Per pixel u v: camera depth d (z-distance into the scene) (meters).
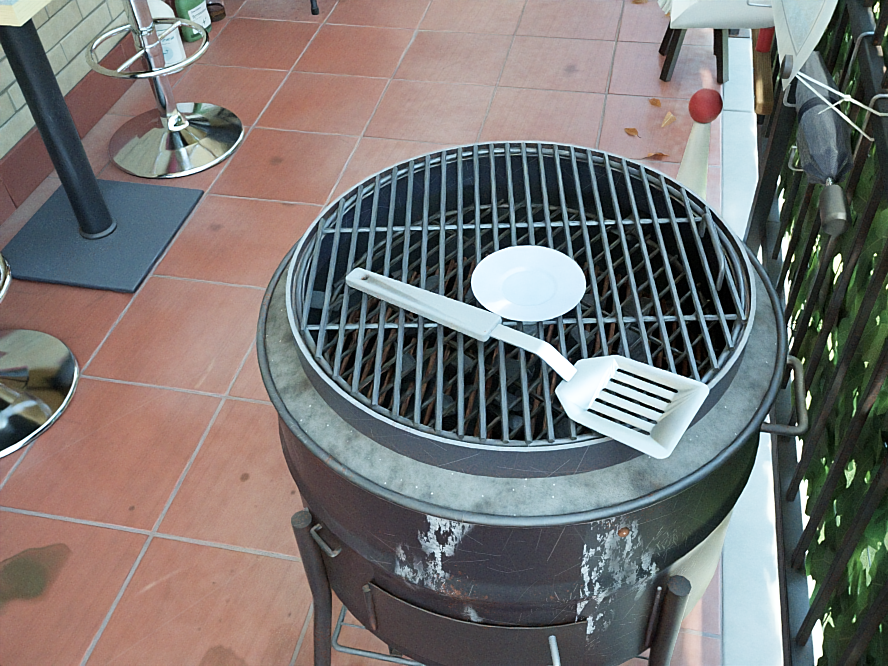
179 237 2.198
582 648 0.980
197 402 1.803
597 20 2.934
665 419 0.790
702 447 0.843
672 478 0.823
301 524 1.020
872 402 0.985
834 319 1.201
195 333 1.949
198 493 1.642
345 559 1.005
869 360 1.024
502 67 2.743
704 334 0.878
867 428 1.023
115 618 1.471
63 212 2.263
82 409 1.804
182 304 2.020
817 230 1.371
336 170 2.379
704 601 1.445
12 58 1.853
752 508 1.566
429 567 0.893
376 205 1.056
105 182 2.352
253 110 2.621
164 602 1.487
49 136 1.981
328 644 1.209
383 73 2.747
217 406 1.794
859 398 1.079
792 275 1.538
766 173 1.683
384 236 1.234
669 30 2.677
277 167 2.402
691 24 1.552
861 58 1.171
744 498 1.582
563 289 0.916
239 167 2.409
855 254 1.122
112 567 1.540
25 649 1.441
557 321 0.901
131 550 1.562
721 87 2.595
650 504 0.806
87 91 2.538
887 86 1.080
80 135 2.530
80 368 1.888
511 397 1.047
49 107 1.936
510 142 1.145
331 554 0.988
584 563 0.861
